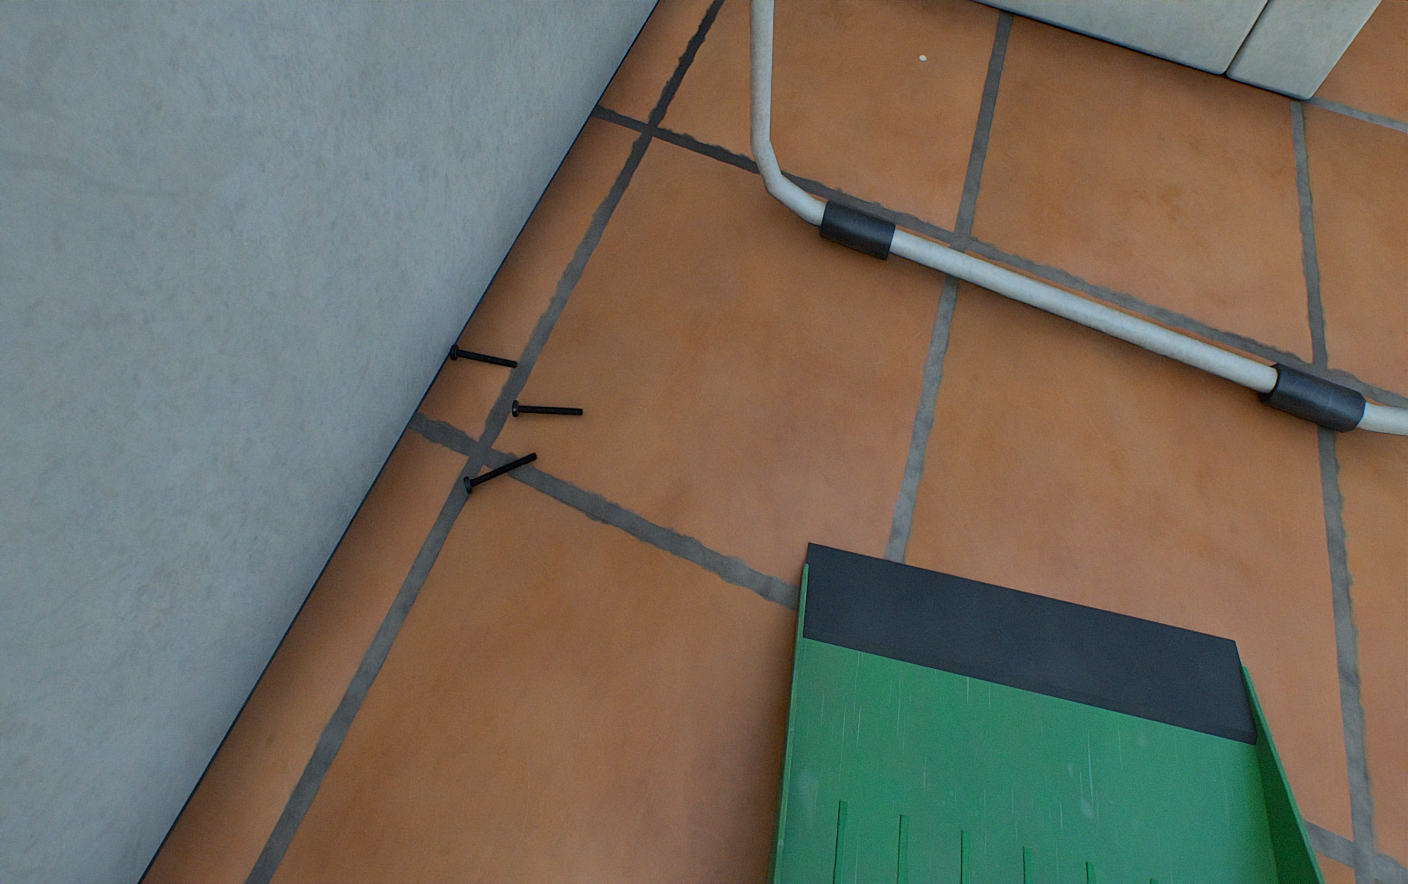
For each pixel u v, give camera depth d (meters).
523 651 0.351
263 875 0.307
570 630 0.356
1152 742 0.335
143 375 0.247
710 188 0.496
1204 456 0.411
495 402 0.415
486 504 0.385
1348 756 0.341
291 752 0.327
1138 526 0.390
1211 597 0.373
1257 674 0.356
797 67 0.558
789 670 0.351
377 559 0.370
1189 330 0.454
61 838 0.263
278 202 0.283
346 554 0.371
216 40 0.242
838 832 0.315
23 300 0.207
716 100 0.537
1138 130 0.537
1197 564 0.381
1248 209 0.503
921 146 0.521
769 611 0.364
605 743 0.333
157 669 0.284
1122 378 0.434
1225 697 0.345
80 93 0.207
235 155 0.260
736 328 0.443
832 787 0.324
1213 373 0.426
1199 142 0.533
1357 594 0.376
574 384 0.421
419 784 0.323
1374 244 0.491
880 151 0.518
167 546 0.274
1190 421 0.422
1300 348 0.448
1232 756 0.333
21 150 0.197
